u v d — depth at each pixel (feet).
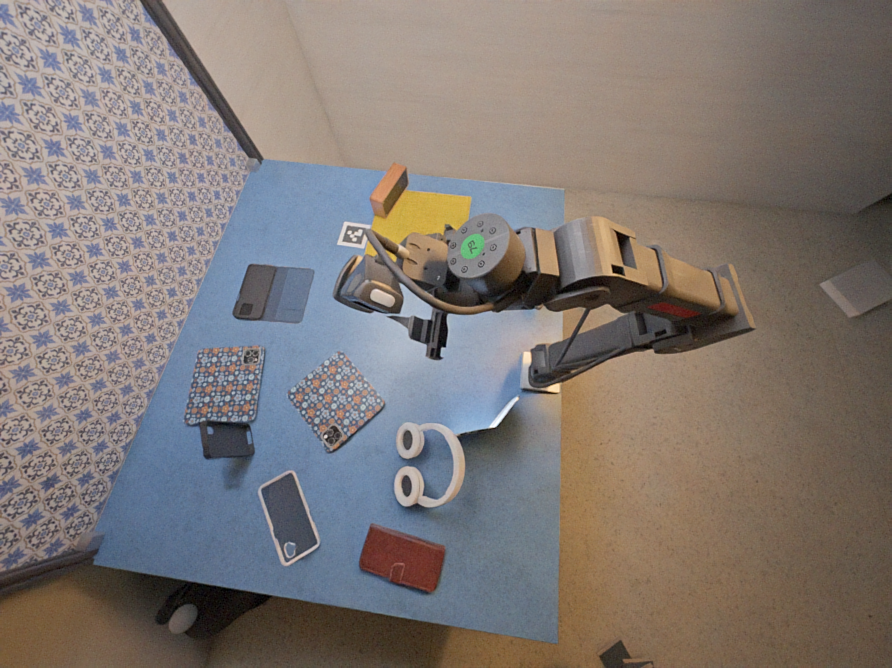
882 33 3.918
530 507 2.295
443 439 2.451
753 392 5.320
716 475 4.905
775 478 4.887
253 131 3.993
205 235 2.886
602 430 5.131
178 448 2.438
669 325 1.411
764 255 6.189
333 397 2.520
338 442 2.406
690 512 4.740
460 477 1.973
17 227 1.690
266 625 4.317
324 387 2.545
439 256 1.029
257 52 3.911
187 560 2.197
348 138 6.232
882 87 4.435
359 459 2.406
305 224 3.115
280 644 4.249
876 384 5.355
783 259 6.158
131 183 2.217
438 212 3.152
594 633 4.272
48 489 1.967
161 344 2.593
